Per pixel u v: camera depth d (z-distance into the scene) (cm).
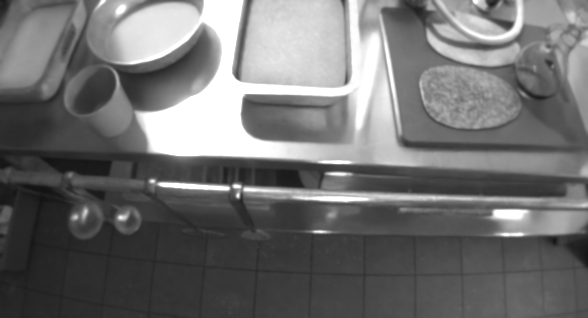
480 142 53.4
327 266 135.6
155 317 127.4
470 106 55.2
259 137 55.0
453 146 54.7
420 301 130.4
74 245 136.7
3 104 57.7
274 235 139.9
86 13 63.7
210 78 58.9
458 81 56.8
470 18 62.1
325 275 134.4
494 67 59.0
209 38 62.1
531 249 136.9
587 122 57.1
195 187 52.8
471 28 61.2
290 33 58.3
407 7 65.7
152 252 136.7
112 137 54.9
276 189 52.9
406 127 54.1
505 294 130.3
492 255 136.4
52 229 138.8
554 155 54.4
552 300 128.3
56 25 61.2
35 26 61.9
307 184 116.8
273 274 134.4
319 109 56.8
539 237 138.8
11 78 55.9
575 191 121.3
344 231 116.4
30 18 62.0
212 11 64.7
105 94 55.9
